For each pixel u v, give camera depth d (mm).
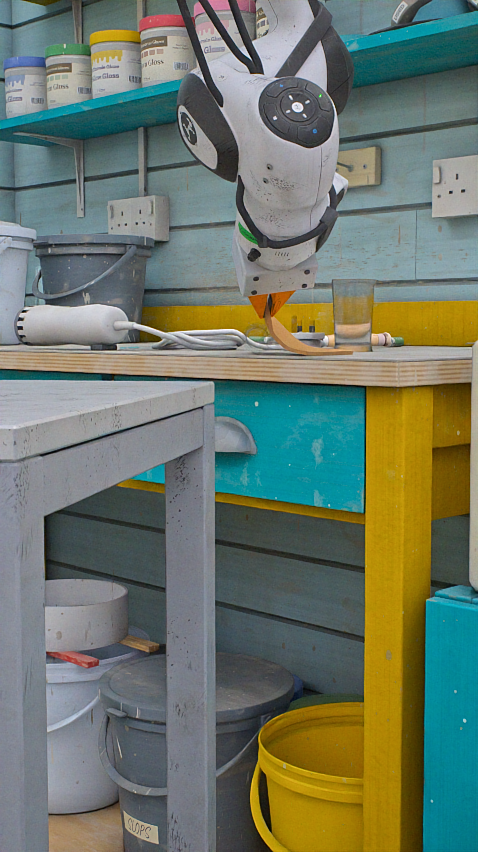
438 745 1136
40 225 2560
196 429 811
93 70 2141
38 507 514
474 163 1706
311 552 2036
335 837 1334
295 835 1369
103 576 2475
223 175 1091
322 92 1028
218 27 1035
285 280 1193
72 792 1799
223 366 1298
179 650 849
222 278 2155
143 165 2283
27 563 502
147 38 2022
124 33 2104
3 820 504
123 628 1857
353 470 1205
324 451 1233
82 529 2516
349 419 1205
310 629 2049
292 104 1015
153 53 2016
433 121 1797
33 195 2572
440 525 1834
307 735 1547
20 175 2603
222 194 2142
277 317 2034
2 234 1869
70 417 553
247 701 1567
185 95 1079
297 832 1366
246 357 1273
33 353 1563
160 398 711
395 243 1864
